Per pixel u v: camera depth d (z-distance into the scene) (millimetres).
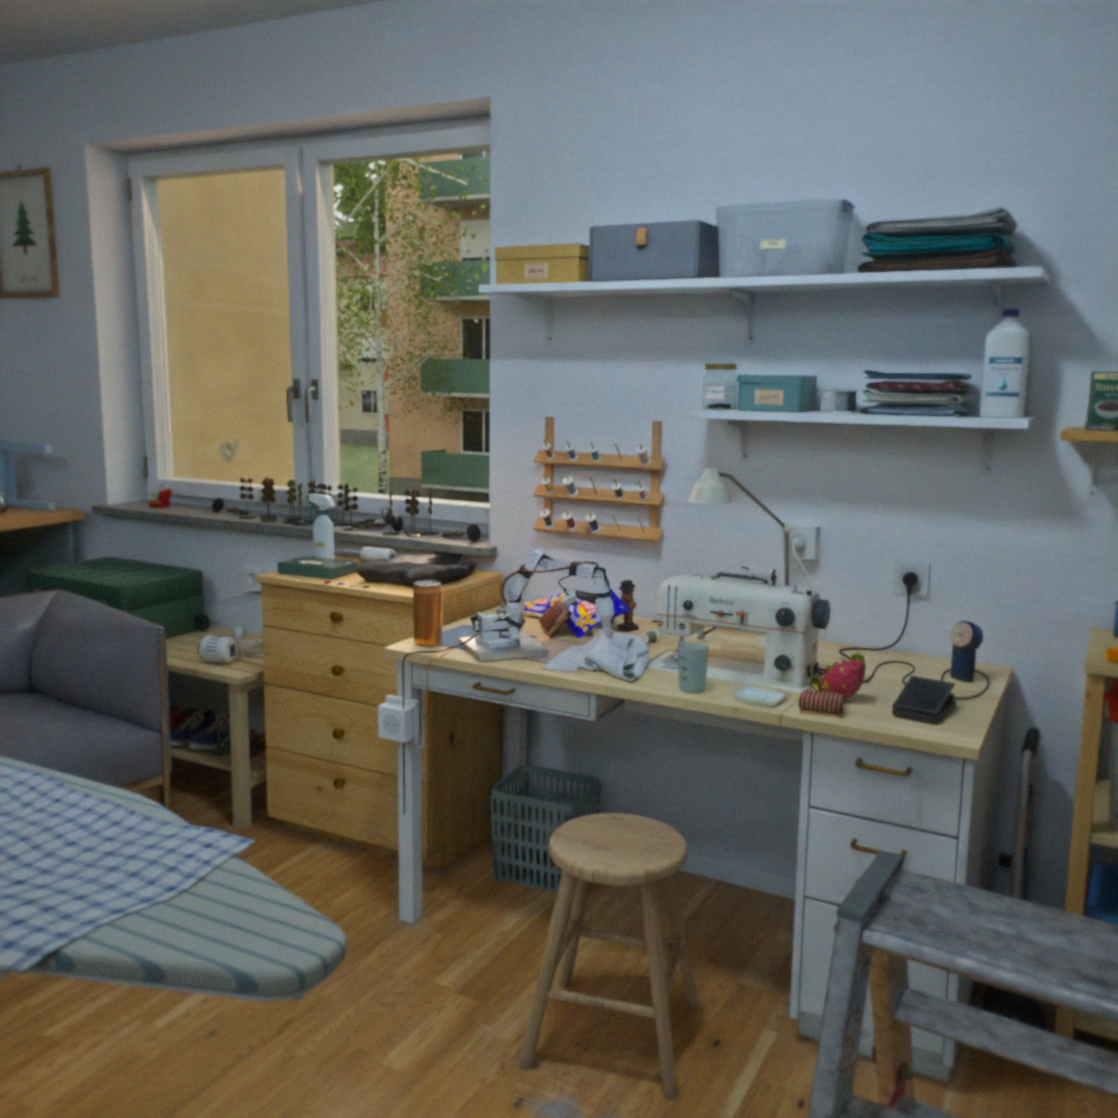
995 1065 2252
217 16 3335
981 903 1391
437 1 3071
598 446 3025
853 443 2686
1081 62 2346
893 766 2114
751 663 2556
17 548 4194
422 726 2701
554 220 2992
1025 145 2417
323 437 3697
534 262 2814
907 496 2642
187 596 3697
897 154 2545
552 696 2468
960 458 2572
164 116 3623
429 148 3331
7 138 4002
